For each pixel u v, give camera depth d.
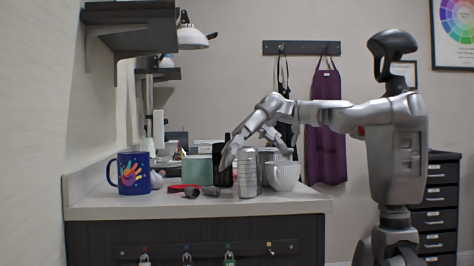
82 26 1.247
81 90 1.236
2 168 0.673
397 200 1.282
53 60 0.963
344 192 3.237
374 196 1.355
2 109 0.678
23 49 0.773
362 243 1.456
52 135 0.952
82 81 1.249
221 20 3.122
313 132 3.165
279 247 1.045
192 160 1.310
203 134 3.145
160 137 2.180
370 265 1.428
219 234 1.041
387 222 1.326
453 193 2.826
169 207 1.026
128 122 2.268
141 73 2.603
